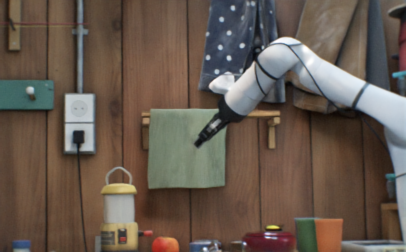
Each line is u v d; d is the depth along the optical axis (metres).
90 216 2.158
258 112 2.160
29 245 1.947
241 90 1.629
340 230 1.913
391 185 2.024
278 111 2.170
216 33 2.165
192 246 2.003
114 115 2.197
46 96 2.159
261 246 1.831
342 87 1.506
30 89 2.066
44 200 2.147
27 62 2.183
